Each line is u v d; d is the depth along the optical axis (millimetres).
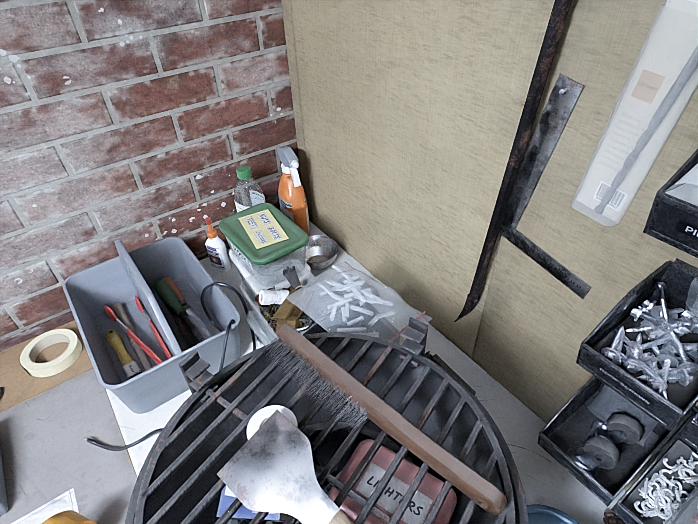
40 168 850
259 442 411
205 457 482
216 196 1109
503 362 831
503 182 621
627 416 564
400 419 411
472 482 368
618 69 472
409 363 499
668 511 502
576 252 605
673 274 498
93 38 793
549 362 732
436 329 970
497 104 612
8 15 713
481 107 636
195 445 428
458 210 763
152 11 824
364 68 813
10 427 843
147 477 407
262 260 885
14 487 758
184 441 470
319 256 1164
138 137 925
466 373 883
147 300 795
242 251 915
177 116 949
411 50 701
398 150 829
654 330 474
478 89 628
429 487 444
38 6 729
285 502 376
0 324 958
